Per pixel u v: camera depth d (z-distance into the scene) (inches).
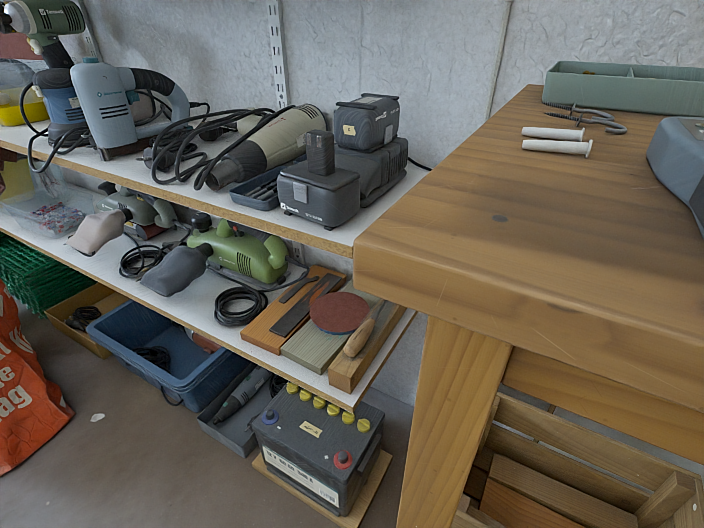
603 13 18.31
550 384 7.86
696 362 4.58
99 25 36.83
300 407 33.06
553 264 5.80
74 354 48.15
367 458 30.18
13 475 35.72
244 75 30.99
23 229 44.70
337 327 28.92
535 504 24.05
